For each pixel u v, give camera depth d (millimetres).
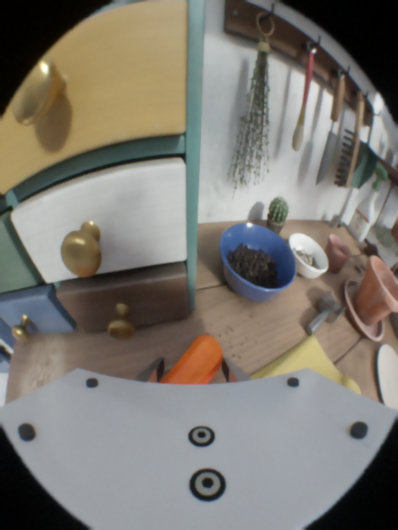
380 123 202
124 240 115
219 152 283
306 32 108
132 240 117
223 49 159
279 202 300
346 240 388
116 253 120
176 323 218
